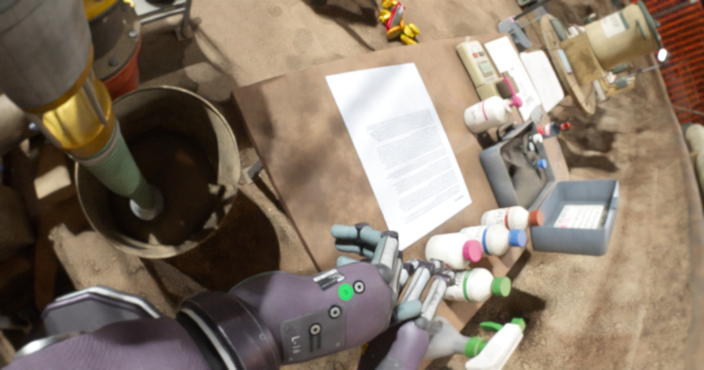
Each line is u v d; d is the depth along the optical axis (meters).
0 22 0.051
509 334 0.357
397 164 0.587
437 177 0.635
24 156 0.734
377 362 0.262
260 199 1.212
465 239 0.544
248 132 0.466
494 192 0.721
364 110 0.571
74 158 0.236
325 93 0.537
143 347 0.098
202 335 0.124
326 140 0.522
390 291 0.200
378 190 0.556
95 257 0.853
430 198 0.615
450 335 0.422
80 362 0.073
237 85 1.233
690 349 0.506
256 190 1.210
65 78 0.124
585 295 1.161
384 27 1.732
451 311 0.599
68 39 0.107
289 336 0.156
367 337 0.194
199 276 1.042
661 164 1.616
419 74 0.669
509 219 0.614
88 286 0.818
